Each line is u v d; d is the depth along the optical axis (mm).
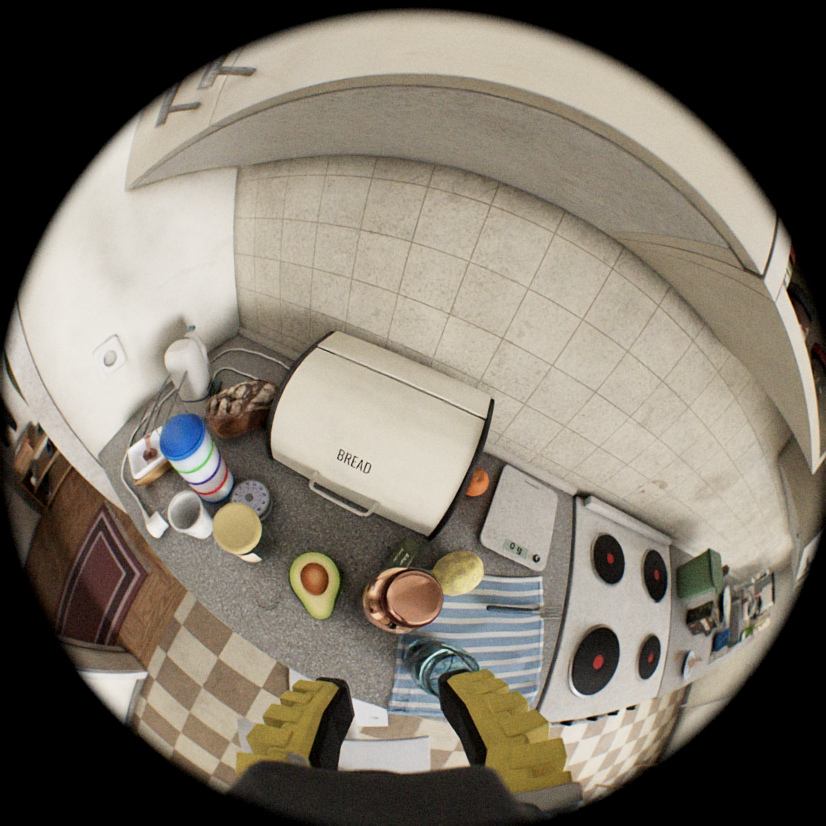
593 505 572
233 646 684
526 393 497
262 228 427
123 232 155
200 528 301
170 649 491
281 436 423
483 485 509
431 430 409
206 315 533
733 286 59
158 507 318
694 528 493
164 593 678
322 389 415
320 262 459
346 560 392
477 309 425
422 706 242
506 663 310
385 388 431
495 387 518
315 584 302
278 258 478
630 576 467
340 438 406
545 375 454
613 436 467
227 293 566
